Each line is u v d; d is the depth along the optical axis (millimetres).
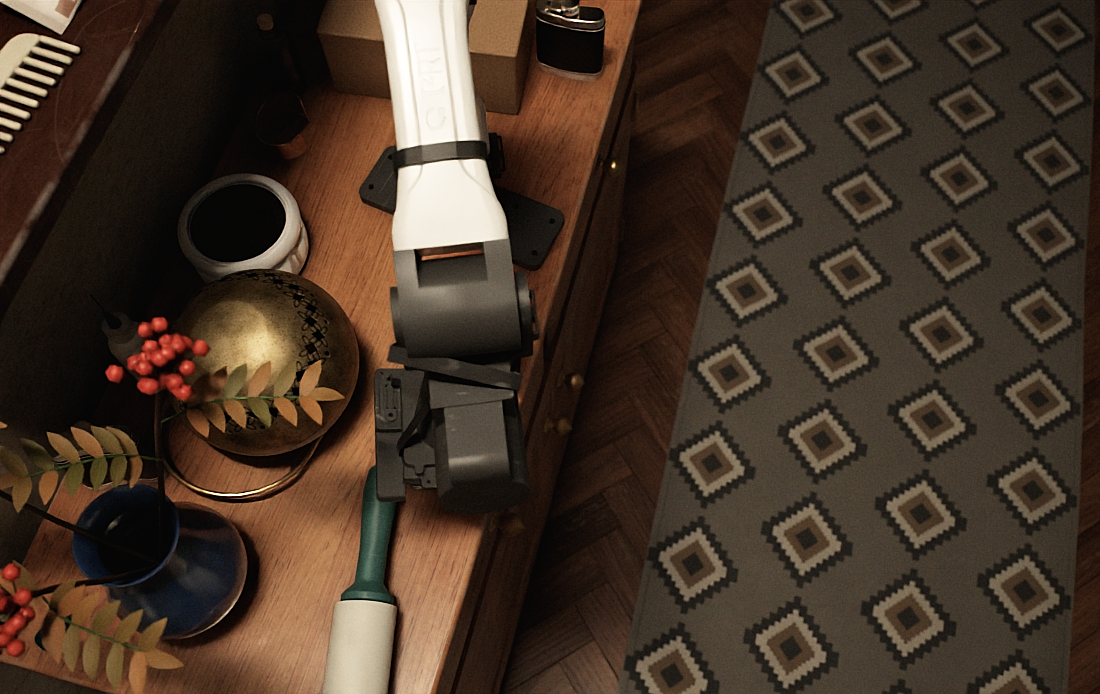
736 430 1779
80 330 899
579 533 1703
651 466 1756
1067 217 1978
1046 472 1750
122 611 750
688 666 1606
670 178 2018
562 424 1225
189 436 903
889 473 1748
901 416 1794
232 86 1070
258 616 835
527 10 1017
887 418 1792
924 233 1959
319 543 862
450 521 871
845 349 1850
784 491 1732
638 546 1695
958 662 1611
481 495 613
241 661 819
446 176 566
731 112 2090
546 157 1037
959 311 1886
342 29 991
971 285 1910
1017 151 2045
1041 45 2166
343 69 1034
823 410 1797
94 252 893
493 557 1047
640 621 1639
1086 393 1822
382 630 790
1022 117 2083
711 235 1961
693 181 2015
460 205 567
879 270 1922
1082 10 2214
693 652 1616
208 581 754
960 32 2180
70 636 546
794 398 1807
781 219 1971
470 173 569
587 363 1669
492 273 568
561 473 1749
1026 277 1918
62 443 595
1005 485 1740
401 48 566
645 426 1788
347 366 835
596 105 1066
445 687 929
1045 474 1749
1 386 807
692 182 2014
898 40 2168
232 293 808
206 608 761
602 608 1650
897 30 2180
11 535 865
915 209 1983
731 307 1886
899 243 1948
